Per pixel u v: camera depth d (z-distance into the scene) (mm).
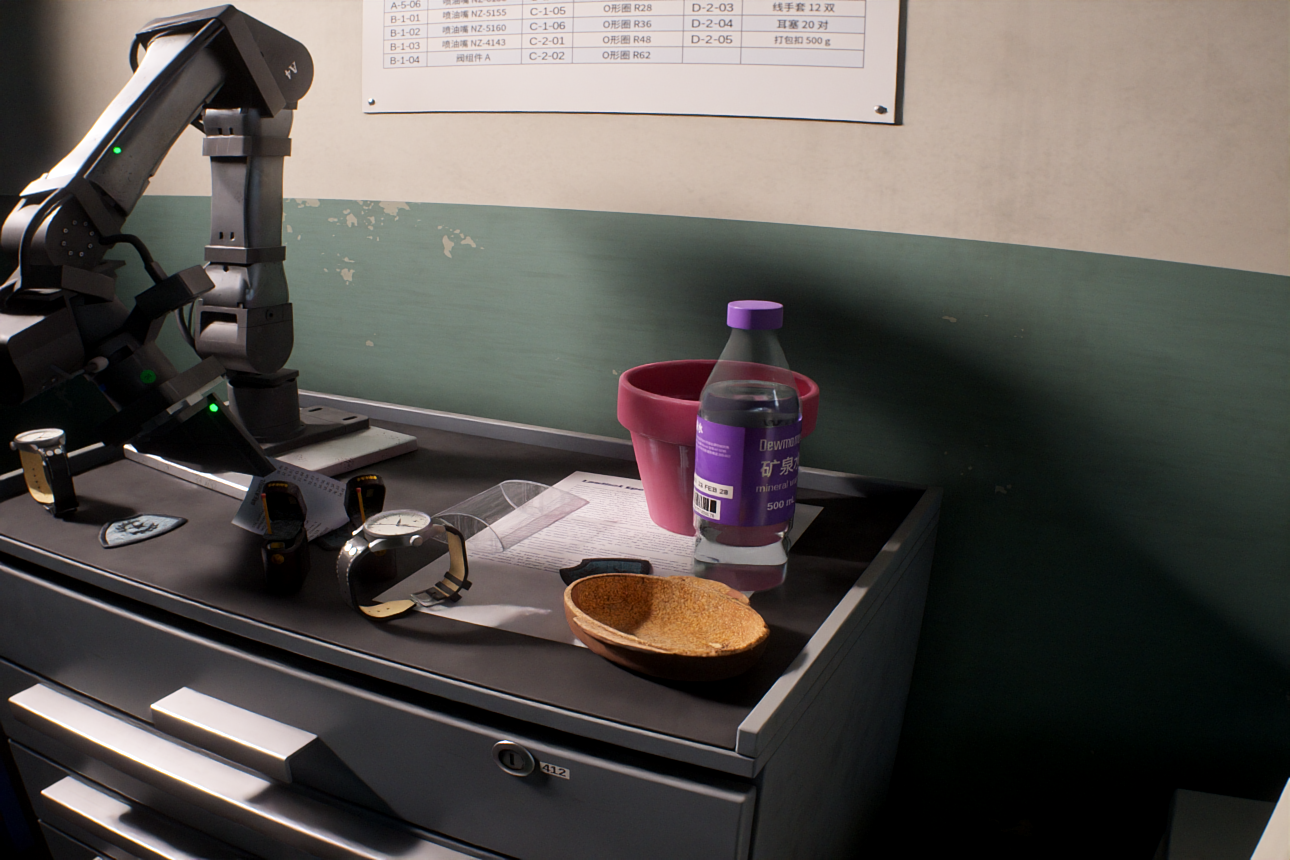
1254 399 788
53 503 819
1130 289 806
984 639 948
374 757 668
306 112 1077
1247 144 732
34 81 1243
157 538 797
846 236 891
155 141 764
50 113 1245
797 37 849
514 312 1047
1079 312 829
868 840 981
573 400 1050
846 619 666
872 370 918
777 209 908
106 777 837
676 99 910
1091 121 778
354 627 673
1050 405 862
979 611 943
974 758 989
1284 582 817
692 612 679
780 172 897
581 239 993
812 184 889
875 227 878
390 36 1005
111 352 755
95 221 728
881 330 904
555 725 596
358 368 1149
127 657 755
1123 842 947
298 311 1161
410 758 654
